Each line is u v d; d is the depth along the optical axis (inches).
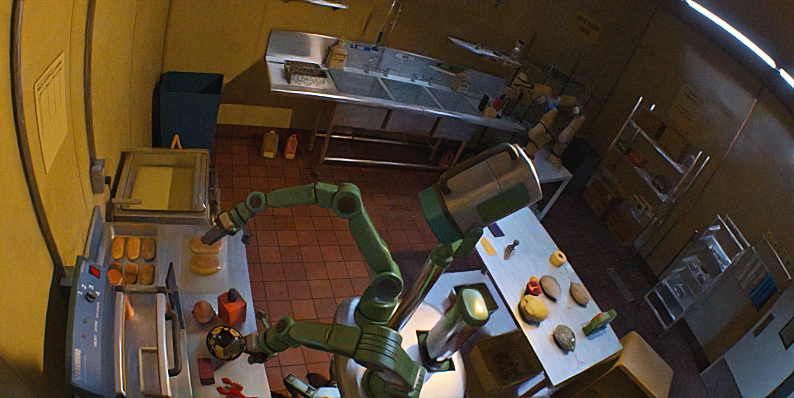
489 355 93.09
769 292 100.26
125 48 54.75
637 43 172.16
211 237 44.37
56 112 27.71
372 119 127.23
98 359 25.73
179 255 53.61
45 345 22.71
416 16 129.29
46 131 25.59
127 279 45.25
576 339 70.94
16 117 17.98
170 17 95.97
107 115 51.25
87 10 29.62
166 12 90.91
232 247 59.23
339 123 123.83
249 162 130.85
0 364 11.93
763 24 53.54
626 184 186.89
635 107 163.03
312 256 110.45
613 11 152.02
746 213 119.49
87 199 43.60
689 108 148.15
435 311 59.81
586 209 202.75
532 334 68.24
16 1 11.43
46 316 24.66
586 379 82.57
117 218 55.17
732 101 123.41
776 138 100.76
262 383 44.48
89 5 29.70
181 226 57.78
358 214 47.14
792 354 76.18
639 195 179.15
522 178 30.60
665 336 140.67
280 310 92.92
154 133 112.92
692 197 149.25
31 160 21.36
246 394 42.33
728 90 124.68
